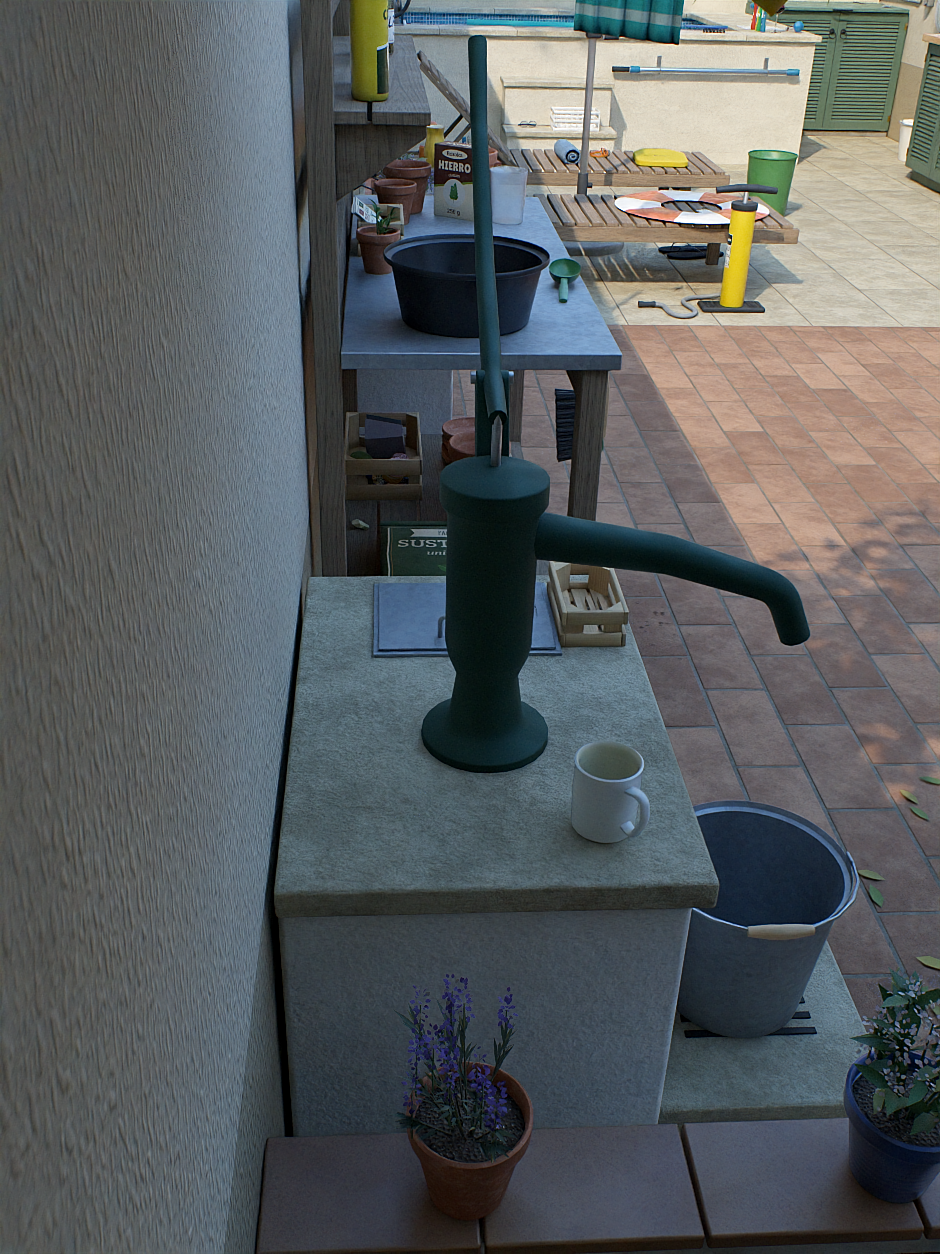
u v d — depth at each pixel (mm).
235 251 1167
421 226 2924
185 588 858
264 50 1475
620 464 3920
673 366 4776
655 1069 1599
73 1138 542
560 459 2698
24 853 472
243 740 1197
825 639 3004
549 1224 1280
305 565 2149
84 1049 563
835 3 9804
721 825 1928
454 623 1529
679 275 5969
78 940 553
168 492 794
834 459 4000
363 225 2628
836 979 1951
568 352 2123
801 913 1915
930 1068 1219
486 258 1576
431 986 1499
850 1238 1287
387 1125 1624
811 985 1938
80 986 556
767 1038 1845
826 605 3152
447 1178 1229
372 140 1950
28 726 479
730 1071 1791
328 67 1876
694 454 4013
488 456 1480
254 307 1334
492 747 1591
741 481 3826
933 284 5940
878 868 2287
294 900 1389
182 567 846
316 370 2116
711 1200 1308
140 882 693
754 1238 1278
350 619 1914
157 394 758
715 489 3774
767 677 2849
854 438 4170
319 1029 1525
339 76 2282
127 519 667
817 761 2571
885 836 2367
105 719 610
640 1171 1336
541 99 8112
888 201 7641
